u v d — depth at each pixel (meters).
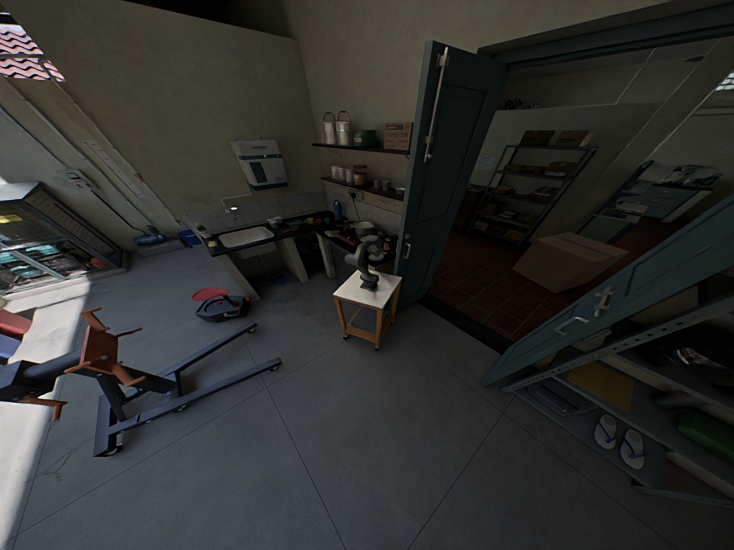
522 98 5.053
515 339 1.848
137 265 2.838
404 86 1.135
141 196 2.826
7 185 2.130
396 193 1.441
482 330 1.930
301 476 1.114
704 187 3.757
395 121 1.287
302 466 1.147
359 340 1.835
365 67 1.241
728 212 0.608
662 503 1.036
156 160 1.454
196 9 1.566
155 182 1.520
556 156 2.660
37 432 1.272
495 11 0.760
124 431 1.208
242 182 1.848
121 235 2.964
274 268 2.660
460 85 0.819
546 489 1.076
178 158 1.513
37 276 2.506
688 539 0.945
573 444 1.230
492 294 2.355
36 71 4.118
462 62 0.760
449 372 1.594
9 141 2.042
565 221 2.915
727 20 0.554
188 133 1.464
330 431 1.280
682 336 0.716
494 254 3.116
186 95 1.352
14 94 1.916
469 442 1.237
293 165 2.013
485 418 1.340
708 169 3.797
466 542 0.937
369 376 1.567
